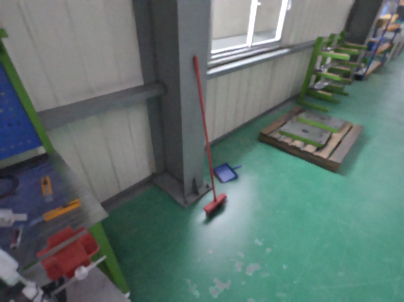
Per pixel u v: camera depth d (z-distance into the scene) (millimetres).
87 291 723
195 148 1834
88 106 1386
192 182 2039
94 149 1704
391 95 4422
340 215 1958
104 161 1819
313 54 3505
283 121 3129
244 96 2954
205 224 1862
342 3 3966
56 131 1450
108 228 1818
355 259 1629
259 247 1697
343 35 4001
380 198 2131
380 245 1724
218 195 2136
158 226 1840
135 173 2133
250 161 2584
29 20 1113
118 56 1510
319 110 3786
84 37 1330
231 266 1575
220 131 2907
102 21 1361
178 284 1472
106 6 1328
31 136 1172
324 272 1549
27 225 878
